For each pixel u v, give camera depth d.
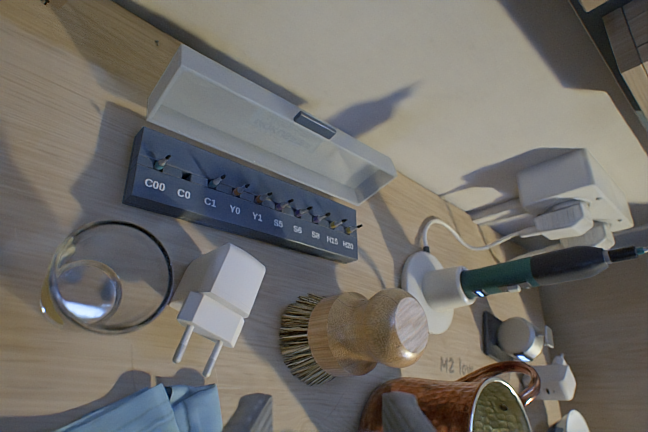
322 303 0.280
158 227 0.251
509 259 0.596
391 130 0.397
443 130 0.394
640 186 0.475
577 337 0.621
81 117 0.237
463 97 0.352
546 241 0.634
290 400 0.280
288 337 0.282
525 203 0.438
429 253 0.434
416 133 0.400
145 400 0.211
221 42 0.307
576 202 0.421
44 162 0.218
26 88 0.222
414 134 0.402
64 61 0.240
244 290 0.220
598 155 0.422
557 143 0.406
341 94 0.354
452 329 0.442
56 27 0.242
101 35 0.260
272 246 0.307
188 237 0.263
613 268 0.612
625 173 0.451
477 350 0.465
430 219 0.474
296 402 0.283
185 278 0.238
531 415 0.511
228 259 0.219
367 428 0.298
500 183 0.480
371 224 0.396
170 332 0.238
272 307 0.292
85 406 0.201
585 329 0.616
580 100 0.349
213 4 0.278
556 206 0.431
